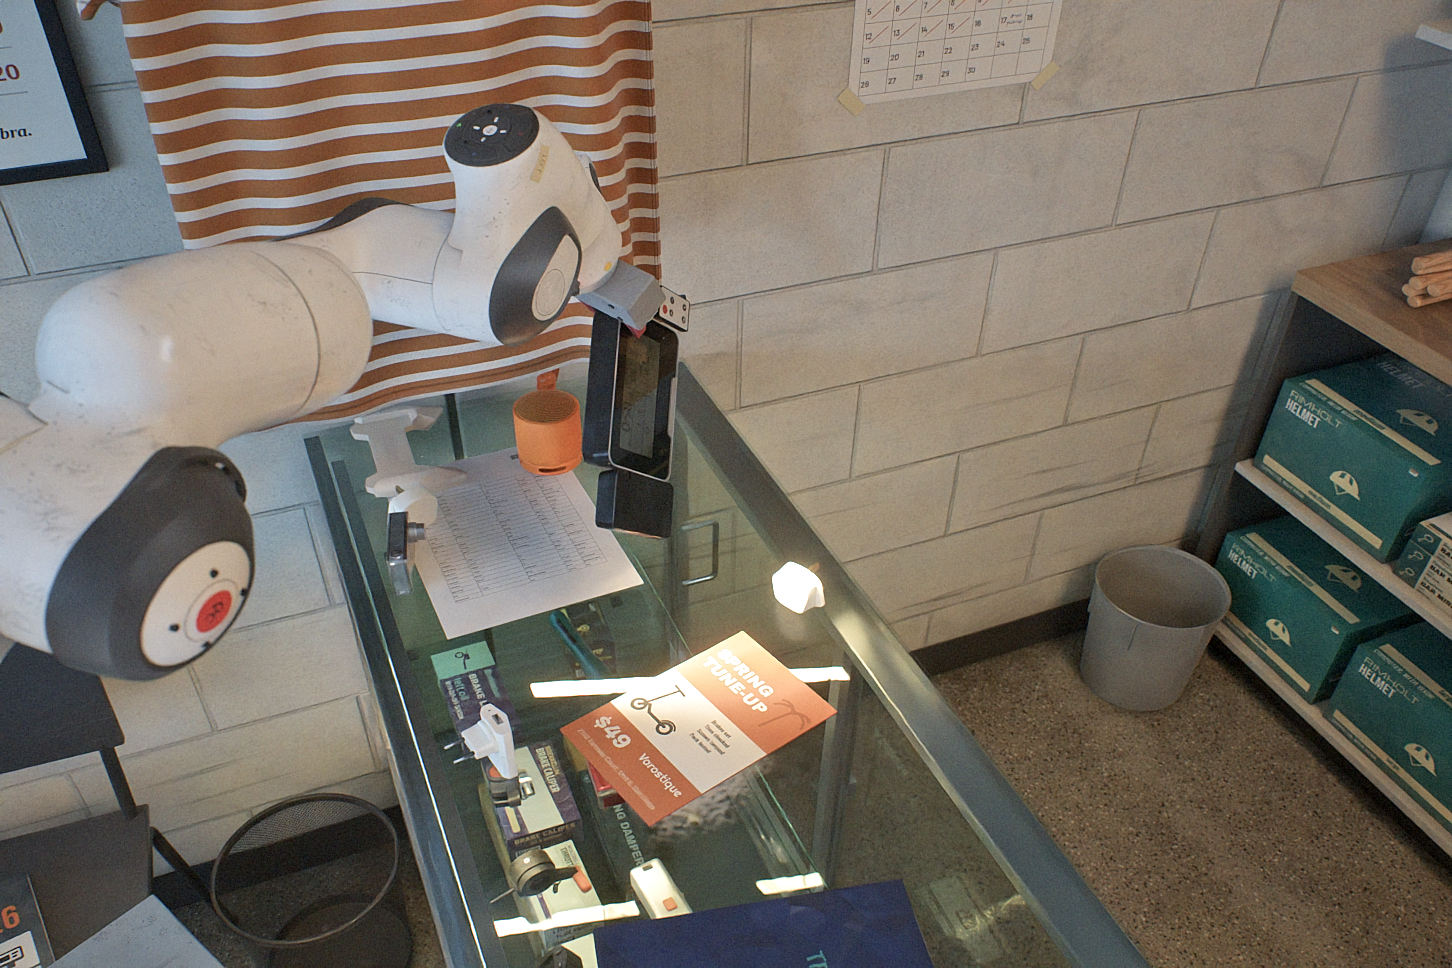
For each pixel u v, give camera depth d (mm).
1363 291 1959
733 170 1556
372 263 892
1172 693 2354
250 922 1985
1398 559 2048
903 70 1560
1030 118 1687
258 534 1617
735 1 1417
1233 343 2168
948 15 1536
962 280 1824
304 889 1958
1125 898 2045
